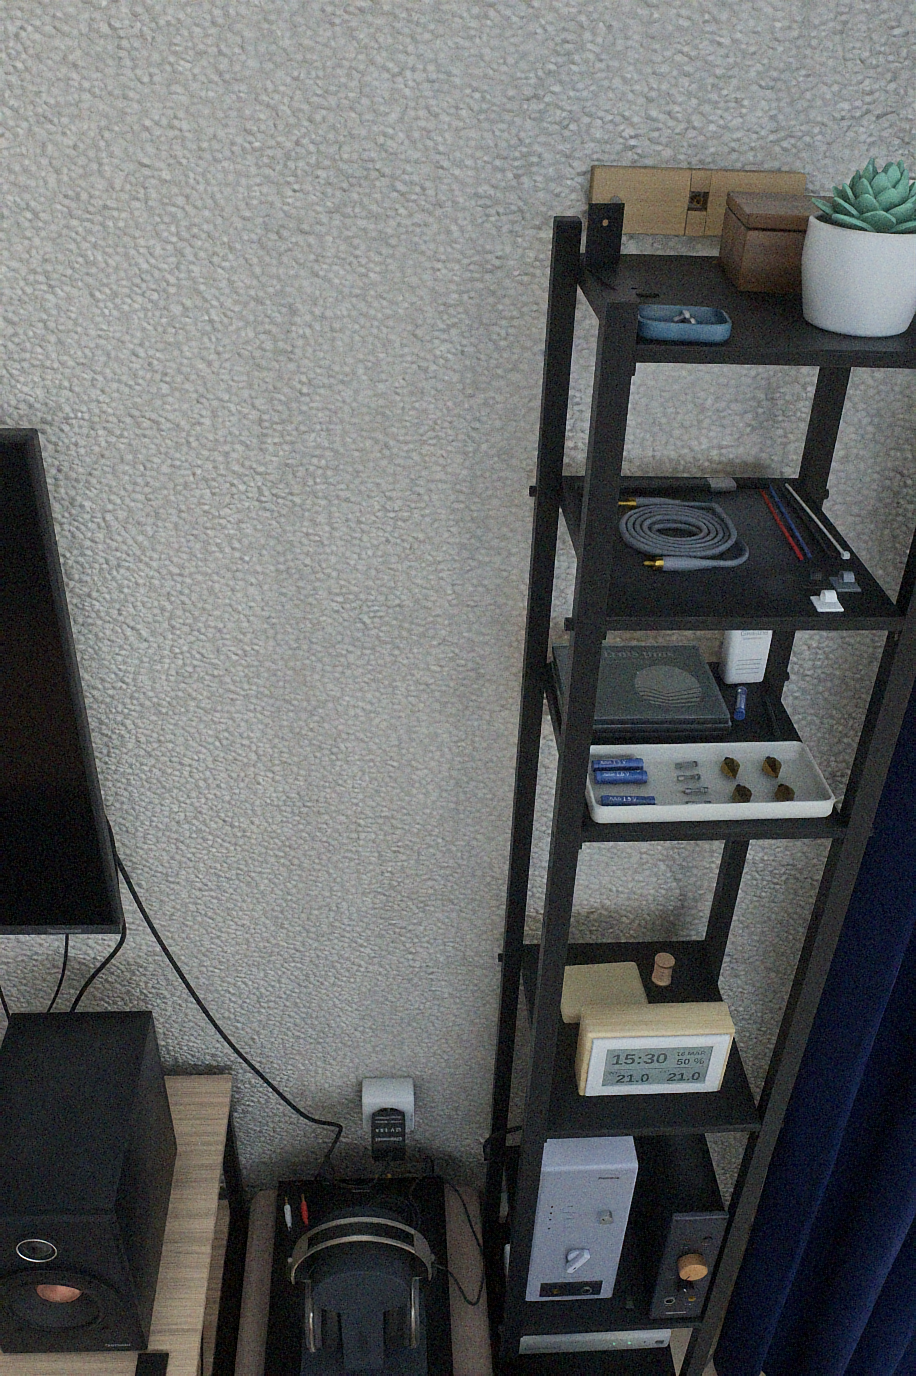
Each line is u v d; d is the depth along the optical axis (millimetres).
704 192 954
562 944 972
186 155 920
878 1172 1244
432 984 1464
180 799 1280
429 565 1137
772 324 746
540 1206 1239
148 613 1149
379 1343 1287
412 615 1167
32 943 1389
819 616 809
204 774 1263
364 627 1172
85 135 907
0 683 1045
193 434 1050
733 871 1256
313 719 1231
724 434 1078
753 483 988
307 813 1300
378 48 885
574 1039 1211
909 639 822
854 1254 1300
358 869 1351
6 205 933
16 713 1064
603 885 1386
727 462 1094
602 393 710
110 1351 1187
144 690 1199
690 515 925
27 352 1000
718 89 914
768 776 968
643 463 1090
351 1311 1246
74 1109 1147
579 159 939
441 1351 1350
